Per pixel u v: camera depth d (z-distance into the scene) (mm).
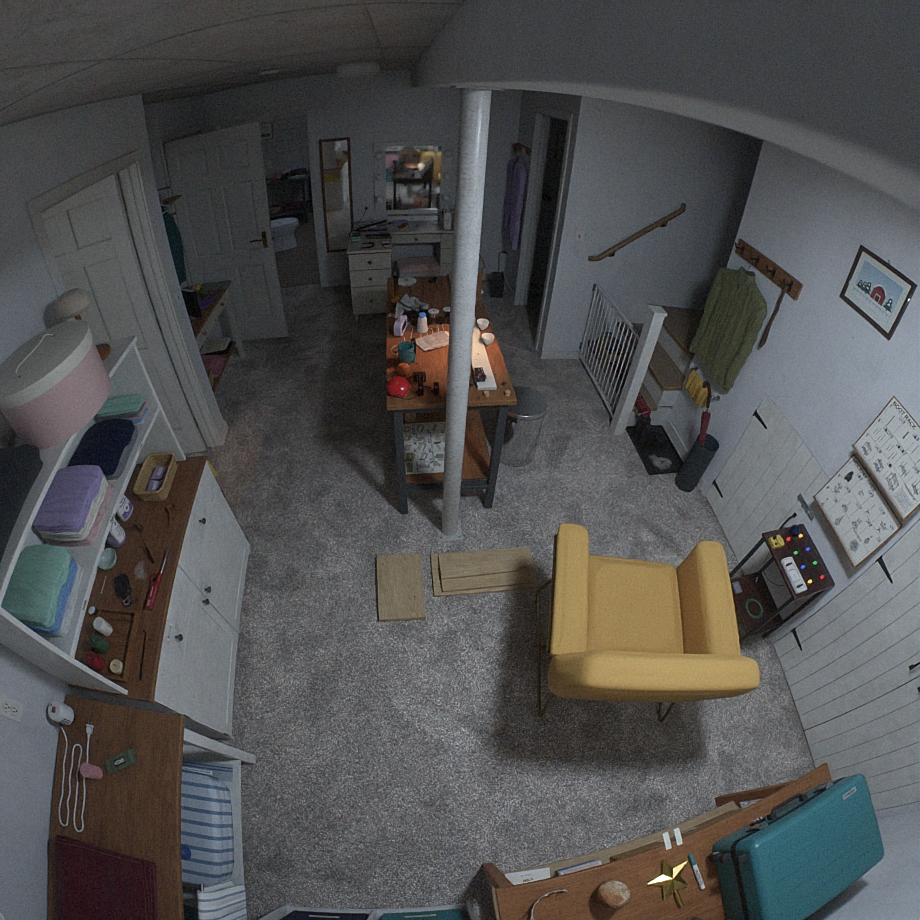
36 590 840
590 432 3239
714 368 2501
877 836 603
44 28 220
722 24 103
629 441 3197
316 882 1243
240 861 1140
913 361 1153
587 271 3276
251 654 1988
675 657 1264
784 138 163
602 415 3380
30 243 939
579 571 1716
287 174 6014
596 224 2979
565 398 3495
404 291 2818
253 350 3809
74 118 959
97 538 1124
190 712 1322
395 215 4180
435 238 4071
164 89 1481
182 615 1445
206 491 1826
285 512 2619
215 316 3008
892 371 1276
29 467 807
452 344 1665
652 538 2608
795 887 579
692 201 2832
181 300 2254
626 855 1187
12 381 822
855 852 593
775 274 1913
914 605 1138
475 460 2665
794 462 1974
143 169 1565
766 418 2186
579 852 1392
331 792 1561
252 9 493
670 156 2561
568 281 3332
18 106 524
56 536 1033
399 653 2077
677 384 3070
